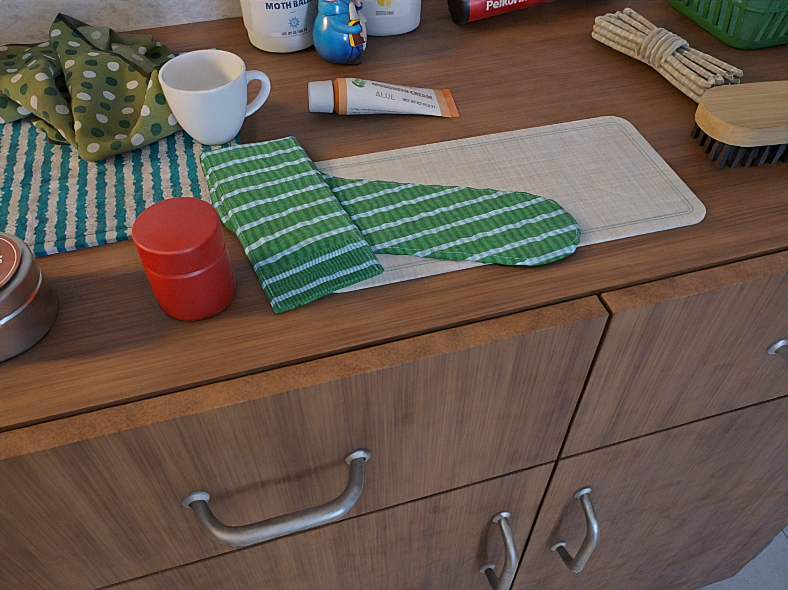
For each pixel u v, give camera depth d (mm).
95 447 368
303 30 626
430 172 511
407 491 521
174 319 415
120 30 671
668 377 509
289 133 551
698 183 506
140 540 456
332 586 621
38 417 367
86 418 370
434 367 408
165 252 369
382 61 631
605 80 608
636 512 722
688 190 496
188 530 466
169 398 379
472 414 463
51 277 439
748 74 614
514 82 605
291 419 404
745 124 489
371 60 633
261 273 436
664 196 491
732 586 1172
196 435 387
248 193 478
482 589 762
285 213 467
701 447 637
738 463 702
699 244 460
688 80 576
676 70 587
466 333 411
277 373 390
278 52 638
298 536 523
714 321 467
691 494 732
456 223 465
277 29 617
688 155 530
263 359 394
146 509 430
